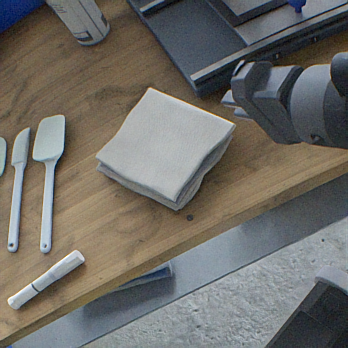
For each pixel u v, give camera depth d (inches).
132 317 53.23
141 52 24.69
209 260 50.69
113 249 23.96
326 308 43.50
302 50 21.35
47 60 27.16
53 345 56.55
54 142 25.41
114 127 24.72
